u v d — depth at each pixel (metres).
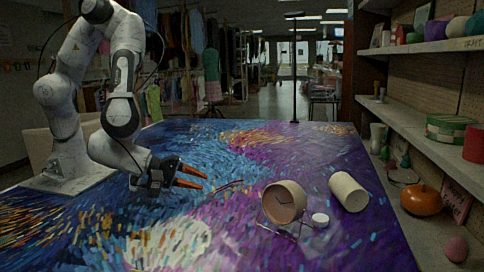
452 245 0.721
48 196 0.803
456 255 0.710
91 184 0.866
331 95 3.154
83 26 0.800
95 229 0.633
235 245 0.577
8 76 2.849
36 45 3.182
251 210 0.716
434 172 1.174
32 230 0.620
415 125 1.069
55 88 0.769
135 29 0.748
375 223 0.623
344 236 0.586
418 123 1.102
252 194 0.802
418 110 1.370
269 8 6.453
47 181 0.892
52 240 0.584
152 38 3.926
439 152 0.749
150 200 0.780
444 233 0.876
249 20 8.423
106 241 0.588
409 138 0.958
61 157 0.885
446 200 1.014
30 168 2.997
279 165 1.011
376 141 1.655
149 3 2.594
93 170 0.983
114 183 0.898
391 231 0.586
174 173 0.774
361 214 0.666
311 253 0.540
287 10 6.762
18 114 3.000
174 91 4.183
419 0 1.293
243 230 0.630
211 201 0.769
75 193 0.801
